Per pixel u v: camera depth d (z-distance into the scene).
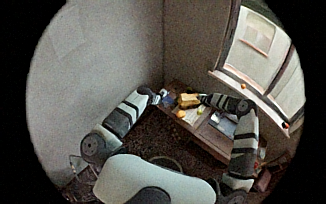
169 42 0.987
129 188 0.136
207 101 0.482
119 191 0.128
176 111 0.937
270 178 0.474
